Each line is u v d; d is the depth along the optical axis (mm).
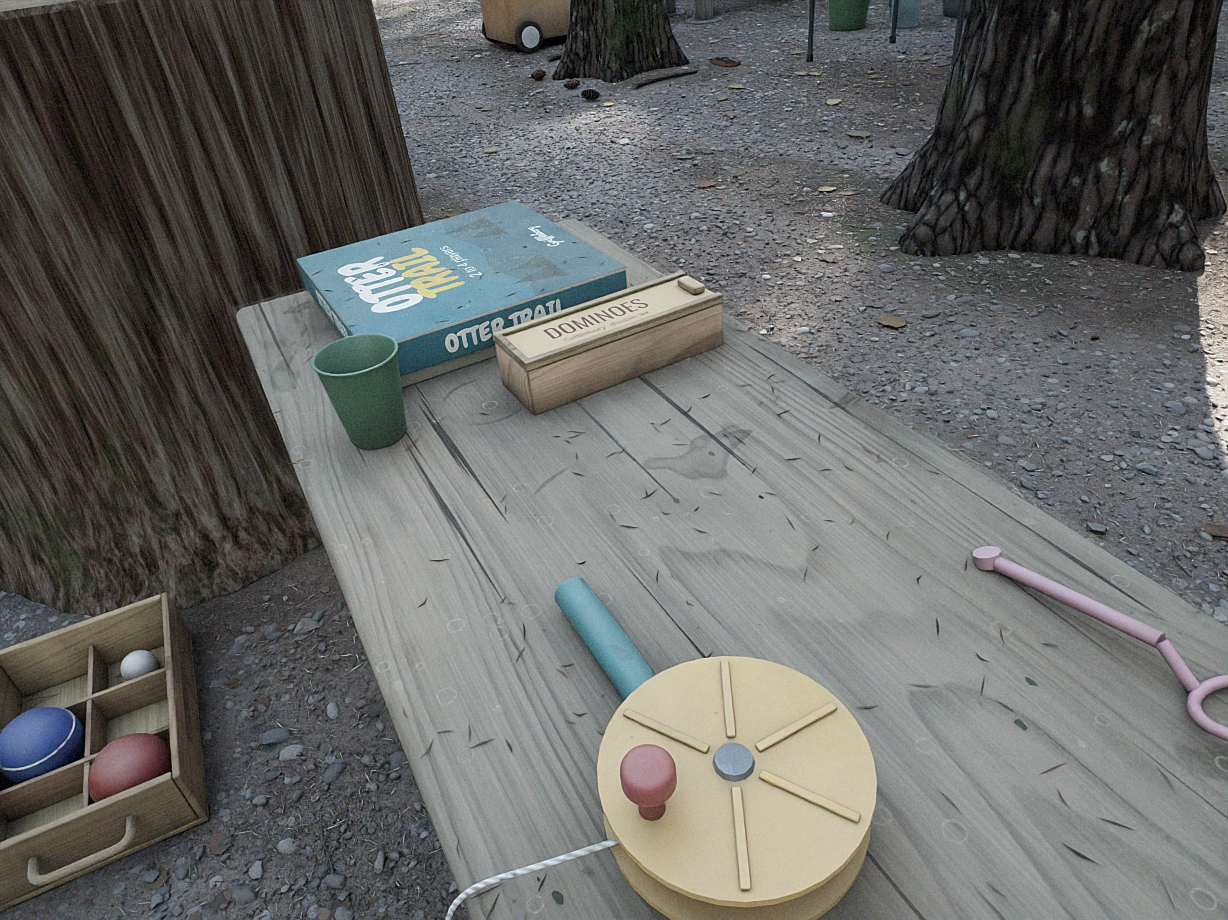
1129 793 386
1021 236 1915
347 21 1168
